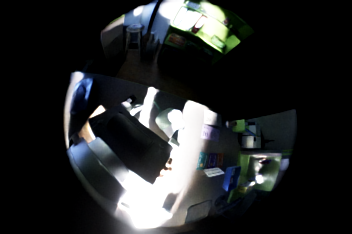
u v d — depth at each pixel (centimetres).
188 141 35.0
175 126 23.2
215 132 41.8
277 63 65.8
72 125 16.0
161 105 32.9
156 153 9.2
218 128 43.4
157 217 22.3
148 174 7.0
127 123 8.5
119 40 66.6
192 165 33.9
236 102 226.9
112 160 5.4
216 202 34.6
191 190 31.5
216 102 186.0
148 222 19.5
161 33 127.4
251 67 117.1
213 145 40.2
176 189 29.1
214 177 37.6
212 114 42.9
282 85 95.1
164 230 80.3
